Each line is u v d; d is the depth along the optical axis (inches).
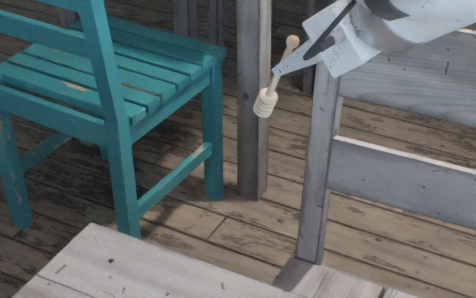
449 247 81.46
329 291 50.74
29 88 73.37
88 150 96.60
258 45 76.22
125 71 74.37
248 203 87.81
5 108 74.98
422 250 81.47
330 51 25.81
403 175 47.13
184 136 98.80
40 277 34.77
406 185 47.35
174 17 108.22
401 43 24.31
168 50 77.69
